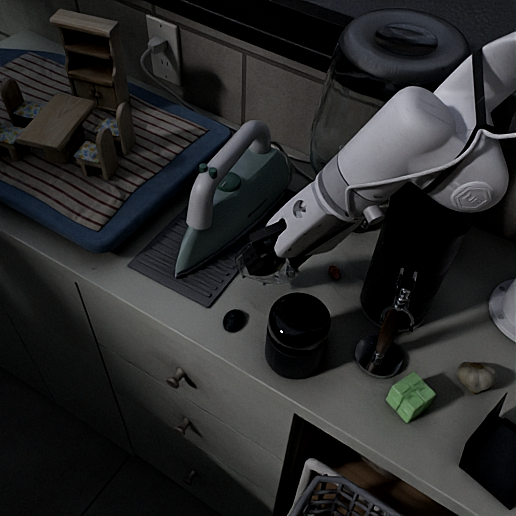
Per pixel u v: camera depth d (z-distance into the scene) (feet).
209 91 3.551
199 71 3.486
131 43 3.658
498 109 2.565
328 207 2.002
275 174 2.962
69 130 2.862
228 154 2.622
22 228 2.892
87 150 2.869
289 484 3.314
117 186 2.905
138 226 2.812
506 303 2.650
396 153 1.759
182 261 2.665
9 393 5.282
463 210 1.894
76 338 3.450
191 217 2.612
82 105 3.004
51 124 2.883
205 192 2.534
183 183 3.006
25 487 4.762
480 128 1.825
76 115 2.944
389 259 2.294
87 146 2.885
